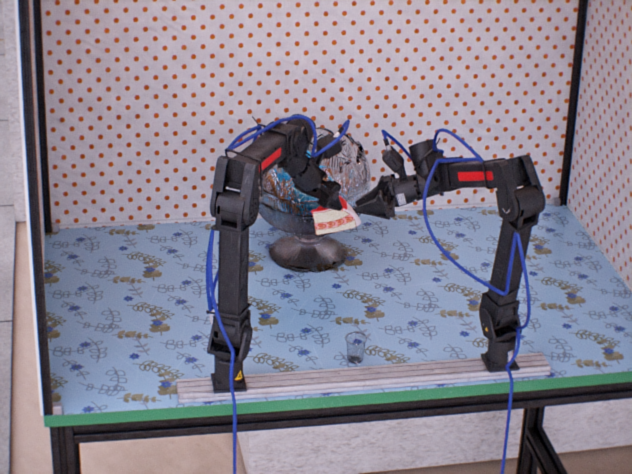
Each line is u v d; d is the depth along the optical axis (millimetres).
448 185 2925
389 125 3540
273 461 4042
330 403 2852
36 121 3190
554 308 3205
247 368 2929
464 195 3665
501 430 4161
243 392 2815
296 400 2833
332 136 3005
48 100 3341
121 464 4118
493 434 4161
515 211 2723
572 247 3492
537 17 3490
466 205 3679
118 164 3445
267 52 3396
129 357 2950
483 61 3513
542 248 3481
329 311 3159
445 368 2915
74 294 3188
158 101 3396
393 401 2879
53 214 3468
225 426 2839
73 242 3423
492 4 3452
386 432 4078
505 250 2801
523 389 2930
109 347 2984
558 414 4179
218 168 2678
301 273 3319
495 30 3484
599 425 4230
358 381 2859
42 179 3403
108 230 3490
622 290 3294
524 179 2792
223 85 3410
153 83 3374
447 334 3084
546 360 2956
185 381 2840
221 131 3461
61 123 3372
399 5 3408
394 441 4098
